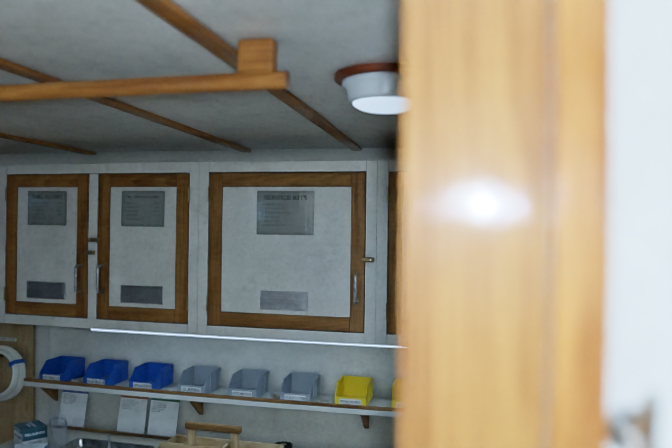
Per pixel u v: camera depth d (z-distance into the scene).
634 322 0.331
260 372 2.342
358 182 1.966
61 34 0.948
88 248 2.164
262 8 0.831
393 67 1.097
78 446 2.232
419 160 0.372
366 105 1.169
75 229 2.180
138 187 2.130
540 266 0.357
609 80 0.325
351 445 2.278
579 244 0.327
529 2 0.360
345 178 1.975
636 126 0.332
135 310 2.124
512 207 0.361
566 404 0.327
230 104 1.497
